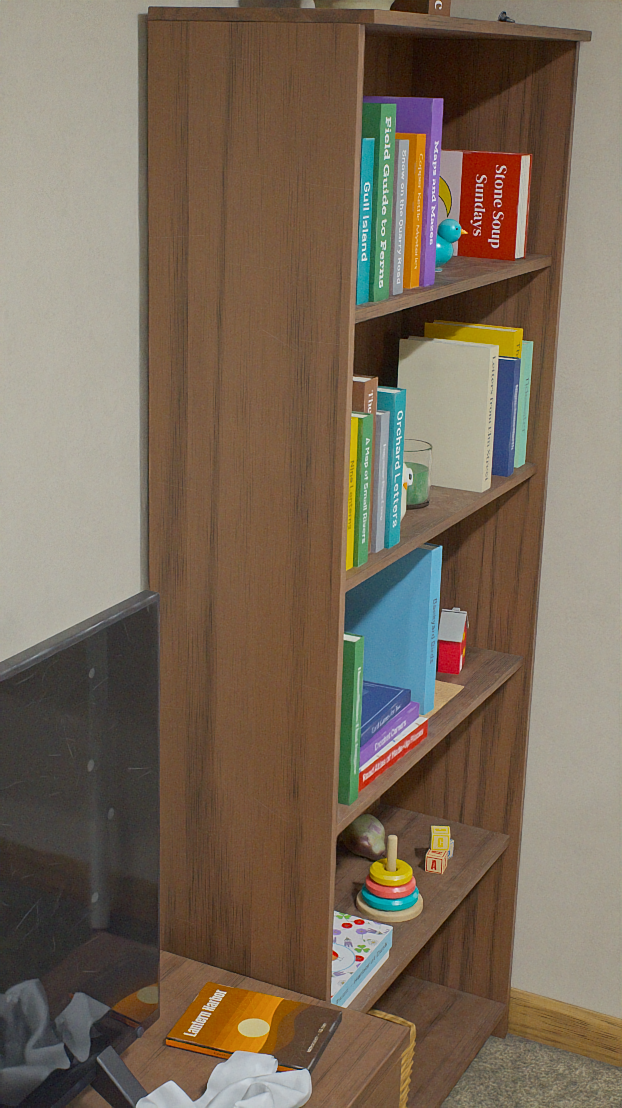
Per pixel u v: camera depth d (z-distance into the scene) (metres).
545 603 2.741
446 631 2.642
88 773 1.707
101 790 1.736
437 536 2.764
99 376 1.945
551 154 2.503
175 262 1.956
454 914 2.944
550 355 2.587
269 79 1.837
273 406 1.944
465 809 2.876
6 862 1.595
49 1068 1.730
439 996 2.960
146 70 1.931
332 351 1.888
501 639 2.757
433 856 2.696
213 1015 2.036
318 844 2.079
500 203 2.441
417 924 2.542
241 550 2.018
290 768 2.069
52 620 1.937
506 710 2.787
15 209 1.747
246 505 1.998
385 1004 2.930
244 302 1.926
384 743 2.289
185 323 1.972
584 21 2.463
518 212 2.440
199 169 1.909
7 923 1.613
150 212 1.955
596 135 2.499
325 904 2.098
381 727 2.294
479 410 2.421
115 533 2.033
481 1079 2.845
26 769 1.600
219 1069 1.896
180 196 1.930
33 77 1.739
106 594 2.037
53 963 1.704
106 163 1.887
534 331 2.589
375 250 1.966
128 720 1.764
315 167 1.838
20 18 1.703
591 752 2.772
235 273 1.922
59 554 1.928
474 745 2.834
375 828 2.734
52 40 1.758
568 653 2.745
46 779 1.636
